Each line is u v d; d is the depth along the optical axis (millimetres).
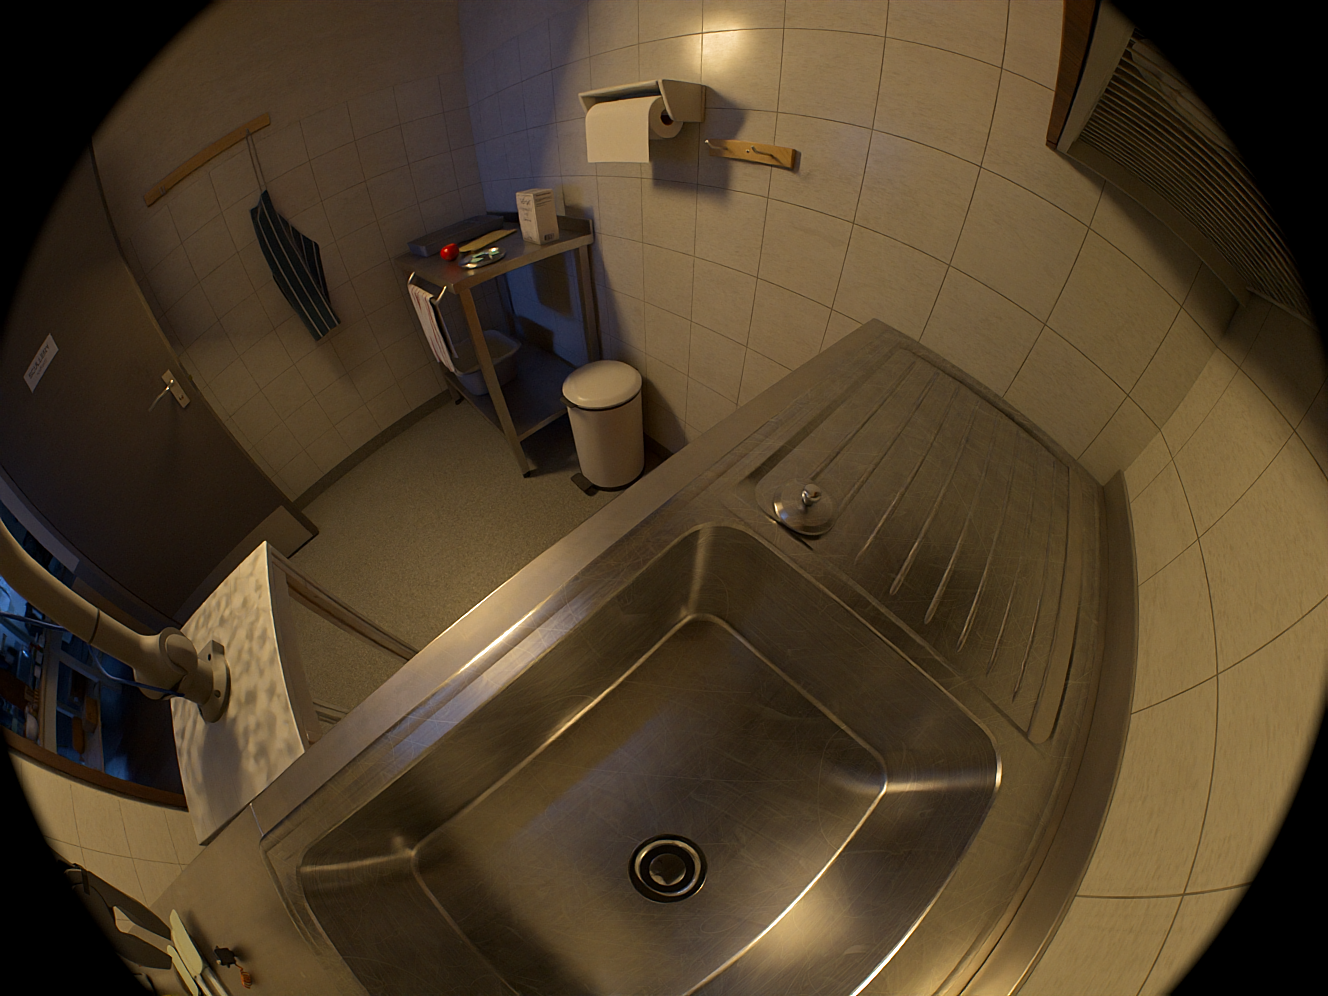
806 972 174
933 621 300
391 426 1701
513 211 1208
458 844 324
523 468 1519
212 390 815
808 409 448
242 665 307
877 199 462
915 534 354
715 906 296
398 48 448
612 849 337
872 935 170
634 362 1337
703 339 1029
